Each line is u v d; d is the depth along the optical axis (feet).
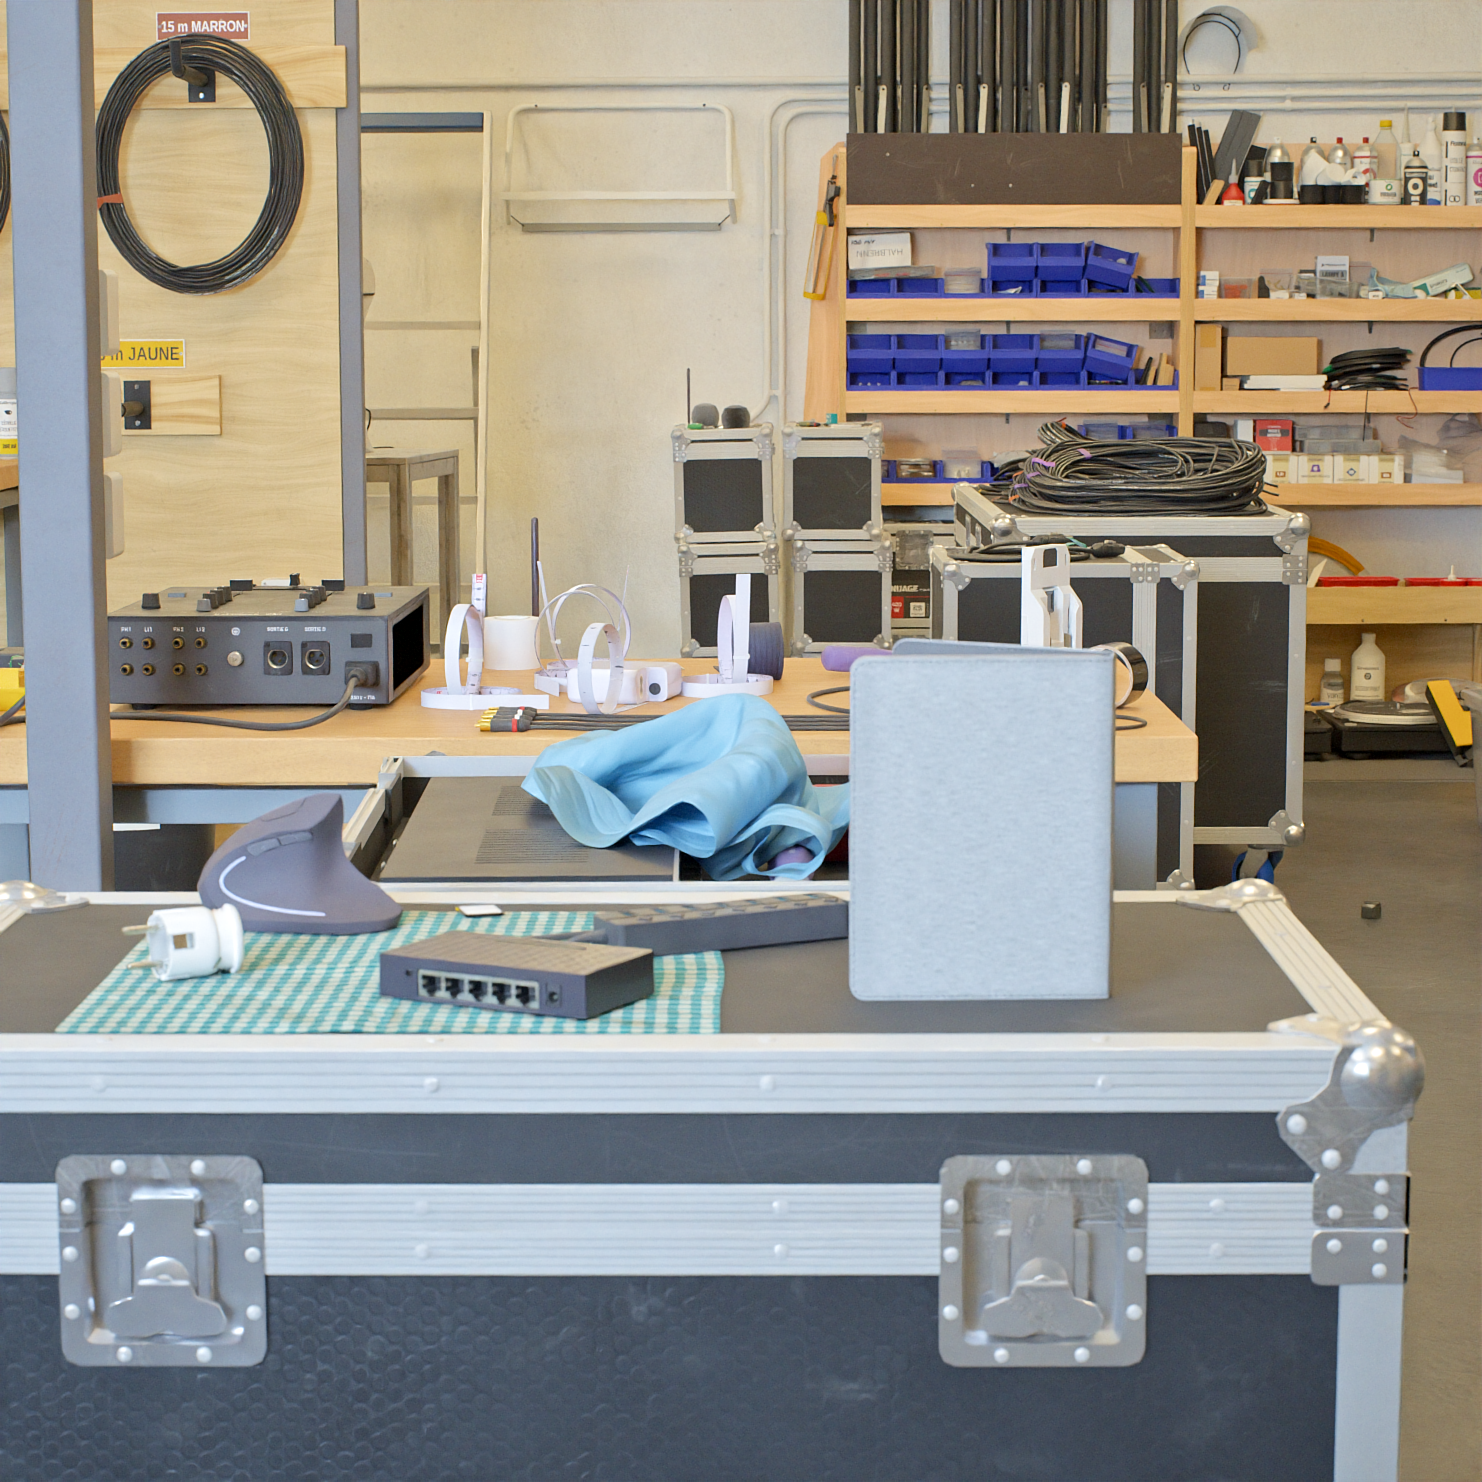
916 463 29.027
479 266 28.992
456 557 23.990
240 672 9.711
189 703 9.730
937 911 5.519
